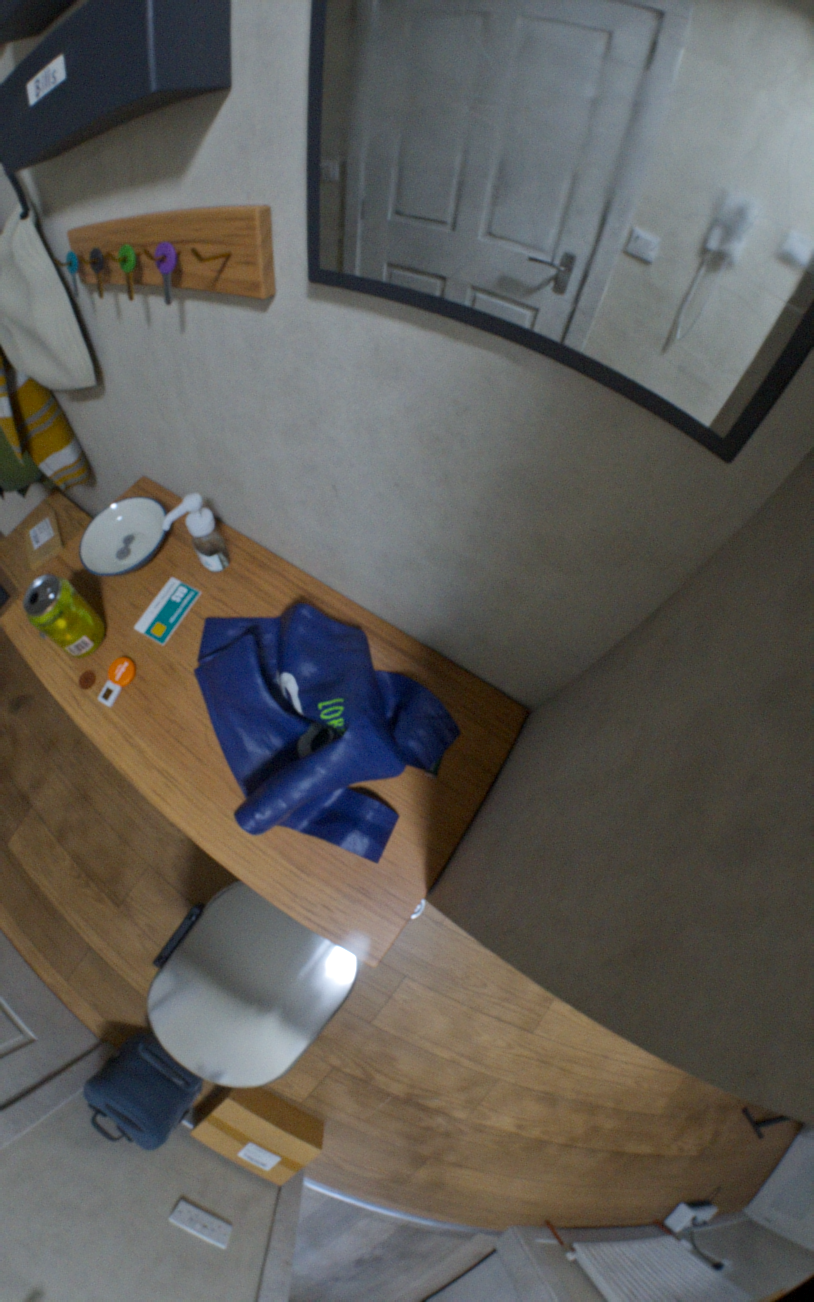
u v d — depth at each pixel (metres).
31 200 0.208
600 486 0.229
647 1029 0.070
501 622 0.396
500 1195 0.543
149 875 1.051
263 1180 0.504
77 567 0.532
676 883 0.105
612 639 0.320
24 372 0.431
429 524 0.351
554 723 0.371
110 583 0.523
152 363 0.373
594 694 0.308
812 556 0.109
